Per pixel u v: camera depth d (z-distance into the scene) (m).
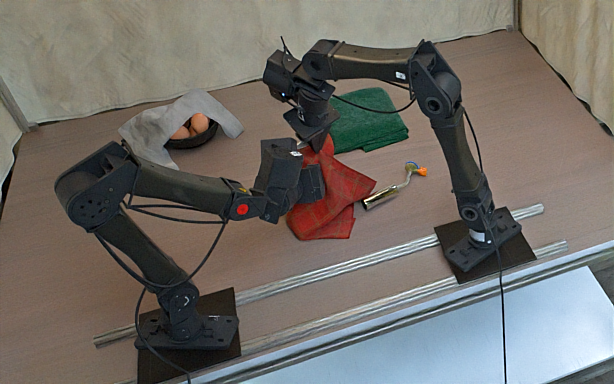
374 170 1.754
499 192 1.688
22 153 1.808
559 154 1.806
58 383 1.270
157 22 1.877
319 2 2.035
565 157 1.796
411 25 2.193
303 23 2.041
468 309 2.125
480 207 1.395
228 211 1.224
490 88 2.056
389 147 1.829
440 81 1.256
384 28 2.170
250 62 2.057
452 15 2.235
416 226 1.594
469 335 2.049
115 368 1.295
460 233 1.538
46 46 1.792
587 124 1.912
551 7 2.036
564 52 2.053
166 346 1.291
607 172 1.748
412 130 1.889
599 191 1.691
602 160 1.787
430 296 1.432
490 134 1.875
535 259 1.481
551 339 2.038
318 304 1.415
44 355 1.317
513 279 1.496
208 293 1.437
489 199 1.440
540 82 2.082
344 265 1.471
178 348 1.295
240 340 1.345
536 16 2.190
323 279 1.465
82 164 1.061
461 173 1.362
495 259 1.477
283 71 1.313
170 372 1.257
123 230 1.095
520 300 2.153
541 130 1.890
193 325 1.288
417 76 1.220
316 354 1.393
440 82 1.254
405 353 1.999
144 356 1.284
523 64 2.165
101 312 1.398
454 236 1.531
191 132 1.800
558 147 1.830
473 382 1.924
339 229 1.582
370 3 2.103
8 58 1.786
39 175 1.738
